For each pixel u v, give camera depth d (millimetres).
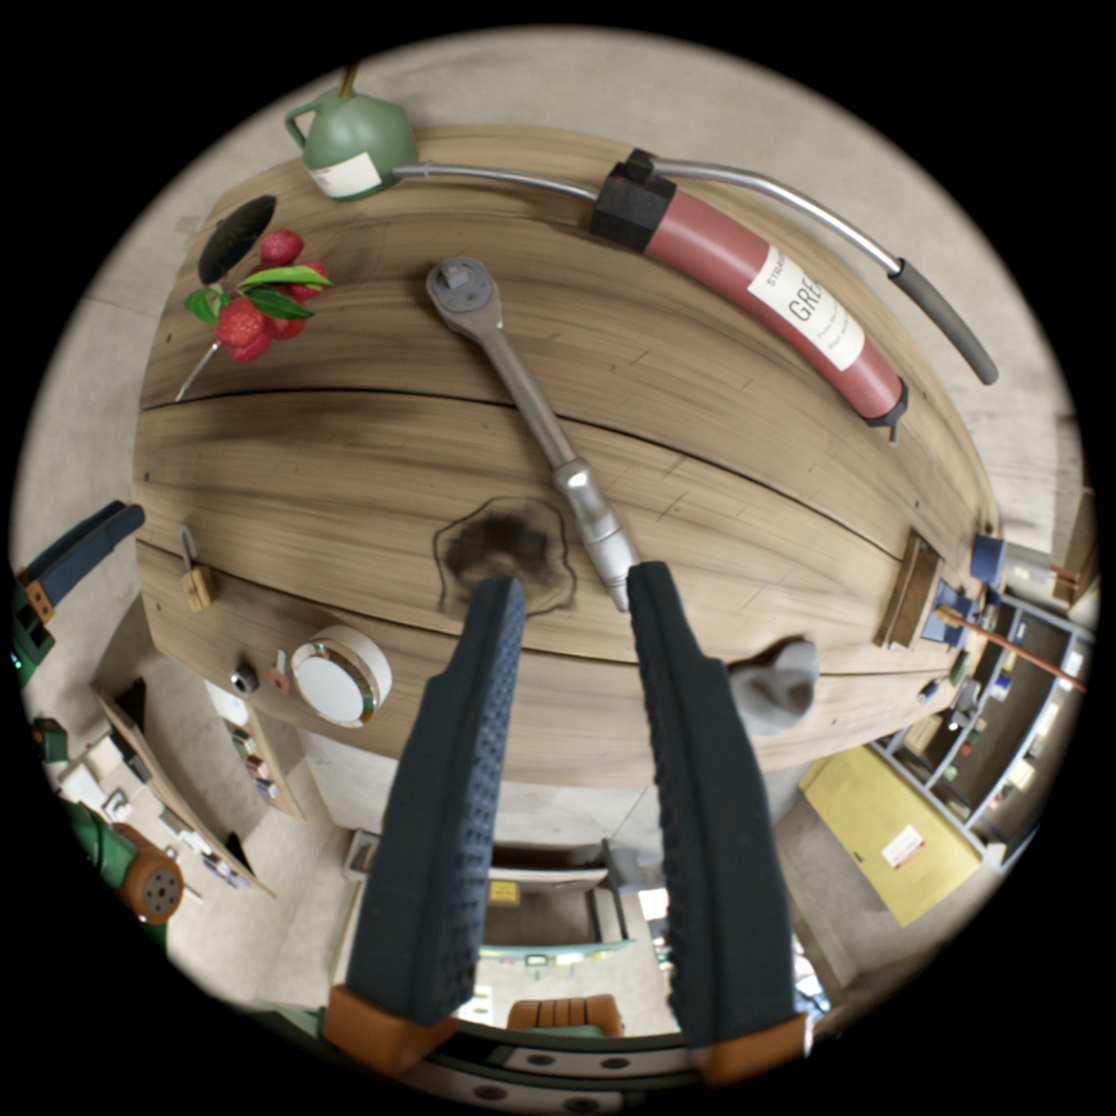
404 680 215
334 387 156
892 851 666
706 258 113
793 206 54
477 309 133
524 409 154
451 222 124
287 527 176
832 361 135
